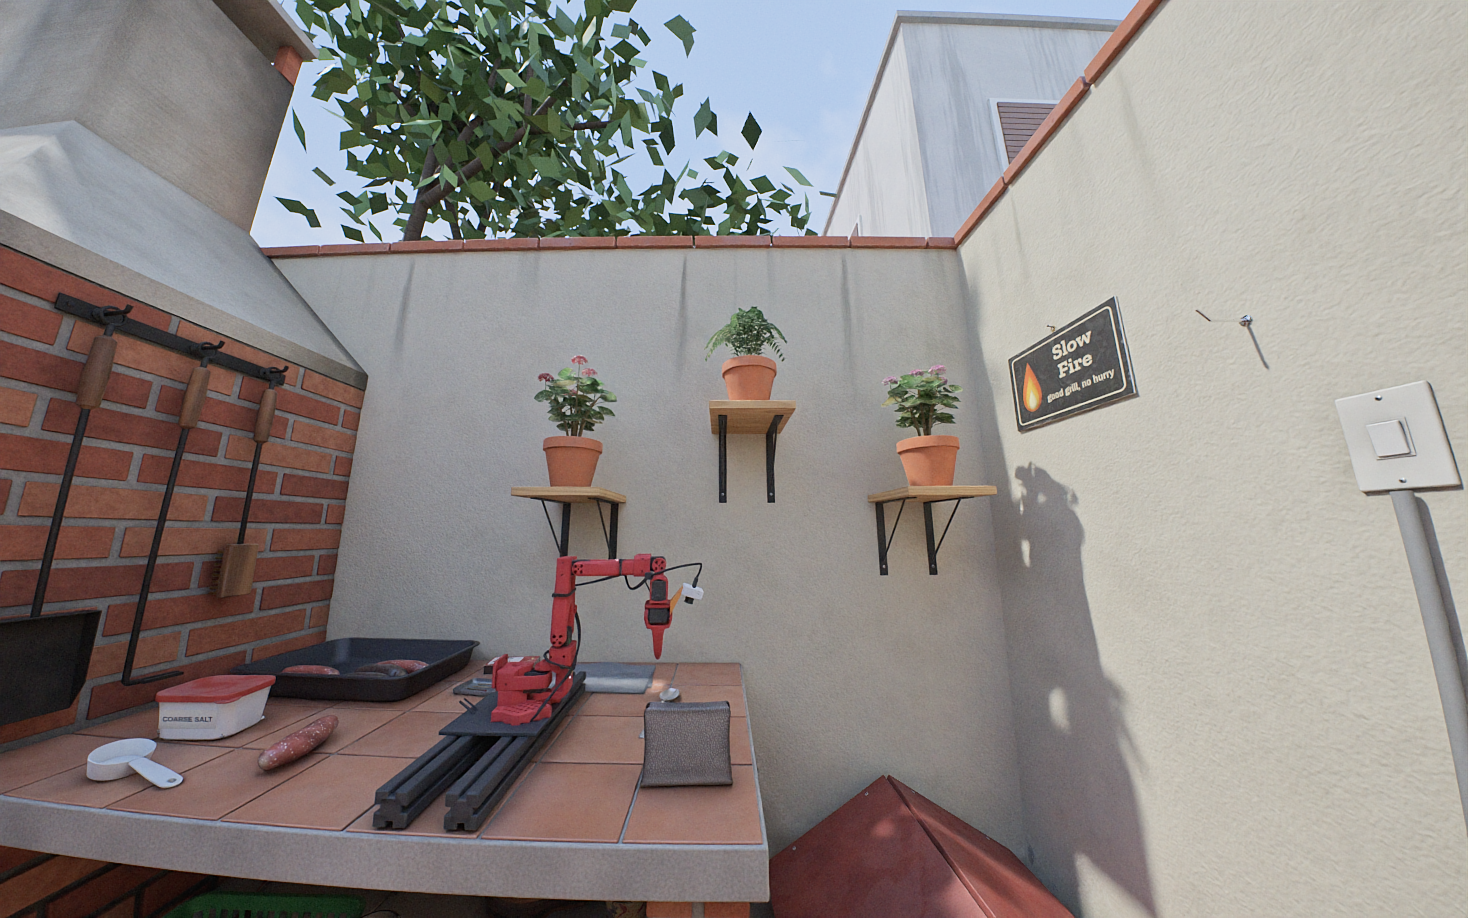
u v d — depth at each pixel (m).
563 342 1.206
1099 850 0.754
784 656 1.038
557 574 0.666
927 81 3.082
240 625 0.844
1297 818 0.476
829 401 1.169
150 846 0.419
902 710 1.012
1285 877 0.482
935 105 3.036
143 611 0.659
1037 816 0.916
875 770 0.985
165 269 0.752
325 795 0.484
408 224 2.442
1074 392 0.829
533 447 1.145
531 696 0.654
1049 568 0.902
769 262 1.256
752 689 1.023
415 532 1.099
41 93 0.893
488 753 0.523
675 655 1.039
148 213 0.852
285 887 0.771
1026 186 0.960
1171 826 0.627
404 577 1.076
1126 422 0.724
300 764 0.546
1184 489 0.627
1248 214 0.537
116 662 0.645
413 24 2.340
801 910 0.751
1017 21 3.167
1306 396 0.482
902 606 1.060
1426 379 0.386
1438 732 0.371
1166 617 0.651
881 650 1.040
